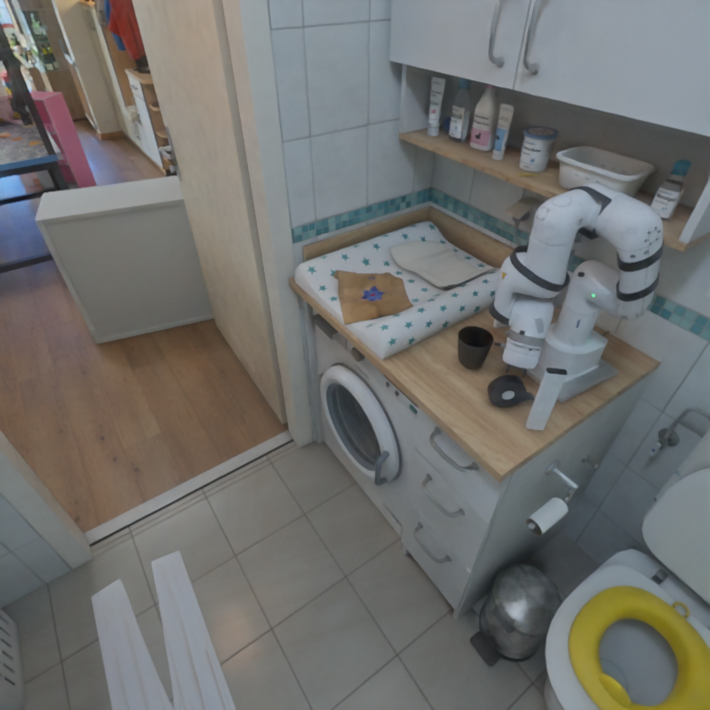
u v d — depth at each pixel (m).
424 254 1.517
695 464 1.088
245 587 1.639
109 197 2.349
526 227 1.390
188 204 2.197
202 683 1.419
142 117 4.449
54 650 1.493
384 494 1.721
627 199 0.801
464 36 1.044
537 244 0.865
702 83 0.725
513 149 1.290
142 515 1.844
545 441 1.005
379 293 1.382
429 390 1.123
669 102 0.770
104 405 2.298
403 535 1.603
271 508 1.870
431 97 1.337
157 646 1.501
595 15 0.811
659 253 0.815
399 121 1.397
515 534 1.338
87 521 1.830
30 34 5.423
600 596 1.186
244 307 1.989
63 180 2.822
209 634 1.526
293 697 1.397
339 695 1.400
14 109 3.061
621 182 0.963
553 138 1.103
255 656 1.479
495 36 0.982
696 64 0.722
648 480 1.373
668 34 0.737
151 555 1.726
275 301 1.593
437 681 1.426
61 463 2.038
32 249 3.503
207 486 1.948
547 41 0.897
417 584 1.645
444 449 1.144
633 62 0.791
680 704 1.012
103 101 5.353
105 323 2.615
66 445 2.112
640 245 0.789
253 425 2.198
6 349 2.623
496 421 1.048
